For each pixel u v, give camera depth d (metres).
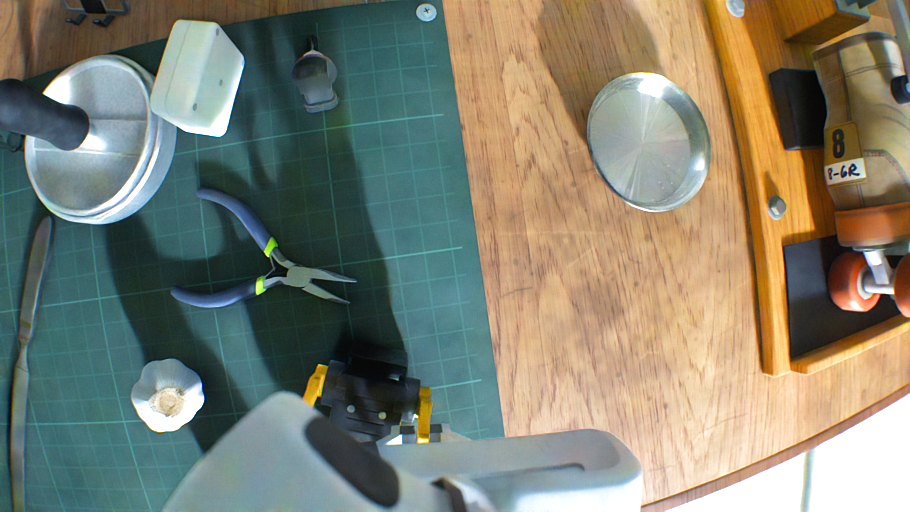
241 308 0.304
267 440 0.098
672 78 0.360
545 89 0.343
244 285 0.295
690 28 0.365
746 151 0.358
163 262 0.296
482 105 0.336
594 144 0.335
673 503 0.354
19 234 0.275
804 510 1.423
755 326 0.368
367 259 0.318
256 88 0.308
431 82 0.327
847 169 0.295
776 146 0.355
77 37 0.287
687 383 0.356
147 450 0.289
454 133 0.329
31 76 0.280
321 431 0.109
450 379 0.325
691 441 0.356
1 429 0.265
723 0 0.352
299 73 0.281
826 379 0.382
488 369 0.329
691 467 0.356
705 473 0.358
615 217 0.349
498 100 0.337
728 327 0.363
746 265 0.367
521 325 0.336
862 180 0.287
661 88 0.335
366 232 0.318
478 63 0.336
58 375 0.278
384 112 0.322
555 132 0.343
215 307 0.301
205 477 0.097
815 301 0.356
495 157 0.336
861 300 0.331
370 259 0.318
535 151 0.341
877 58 0.280
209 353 0.299
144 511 0.285
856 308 0.333
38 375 0.275
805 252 0.355
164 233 0.296
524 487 0.157
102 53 0.292
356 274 0.317
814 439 0.380
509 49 0.340
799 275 0.353
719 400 0.361
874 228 0.285
